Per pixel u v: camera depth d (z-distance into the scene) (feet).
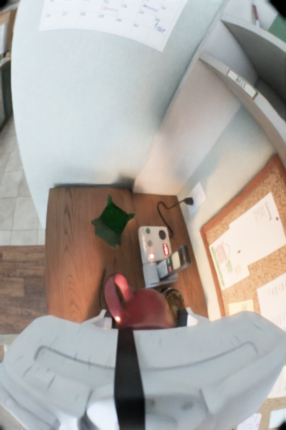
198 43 0.669
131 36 0.609
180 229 2.025
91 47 0.625
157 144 1.397
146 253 1.527
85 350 0.225
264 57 0.341
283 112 0.584
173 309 1.193
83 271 1.311
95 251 1.444
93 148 1.395
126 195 1.898
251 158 1.083
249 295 1.072
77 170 1.556
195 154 1.617
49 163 1.328
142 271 1.553
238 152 1.228
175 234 1.950
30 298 2.637
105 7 0.378
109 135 1.329
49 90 0.761
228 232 1.391
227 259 1.392
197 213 1.903
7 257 2.684
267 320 0.190
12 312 2.212
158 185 1.963
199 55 0.680
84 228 1.495
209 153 1.630
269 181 0.891
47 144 1.145
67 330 0.276
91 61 0.716
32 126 0.923
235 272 1.276
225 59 0.665
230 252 1.358
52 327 0.270
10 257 2.735
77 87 0.848
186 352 0.217
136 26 0.546
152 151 1.460
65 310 1.085
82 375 0.167
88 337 0.268
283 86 0.374
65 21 0.368
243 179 1.210
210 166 1.638
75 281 1.239
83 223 1.513
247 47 0.437
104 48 0.661
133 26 0.544
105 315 0.429
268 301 0.839
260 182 0.982
